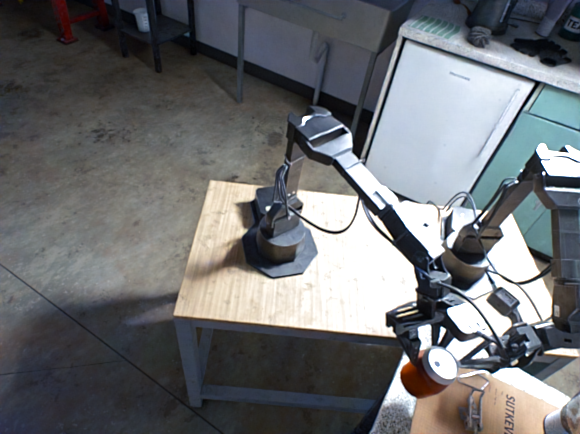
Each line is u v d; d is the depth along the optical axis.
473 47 1.644
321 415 1.454
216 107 2.751
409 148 2.064
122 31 2.923
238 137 2.544
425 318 0.679
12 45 3.027
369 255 1.136
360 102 2.304
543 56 1.584
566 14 1.886
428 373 0.688
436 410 0.784
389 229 0.712
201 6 2.986
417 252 0.670
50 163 2.204
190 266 1.048
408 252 0.685
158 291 1.730
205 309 0.968
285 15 2.219
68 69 2.883
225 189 1.260
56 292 1.679
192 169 2.291
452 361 0.704
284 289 1.029
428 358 0.695
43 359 1.490
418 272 0.674
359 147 2.605
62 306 1.639
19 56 2.931
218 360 1.552
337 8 2.031
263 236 1.038
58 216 1.956
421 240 0.668
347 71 2.660
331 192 2.279
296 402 1.344
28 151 2.251
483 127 1.805
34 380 1.438
